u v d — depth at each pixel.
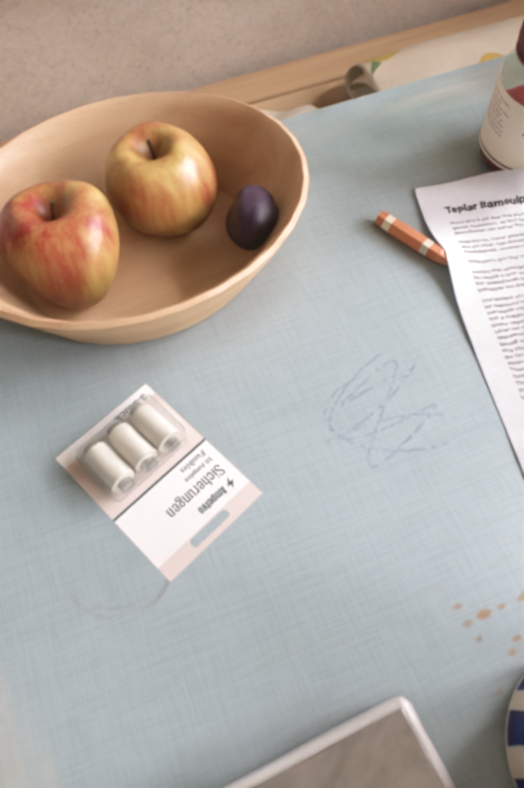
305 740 0.336
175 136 0.434
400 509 0.391
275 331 0.451
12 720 0.344
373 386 0.430
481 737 0.335
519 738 0.321
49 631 0.364
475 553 0.378
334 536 0.385
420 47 0.919
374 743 0.313
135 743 0.338
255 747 0.336
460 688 0.346
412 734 0.315
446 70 0.896
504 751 0.332
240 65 1.020
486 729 0.337
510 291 0.461
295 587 0.372
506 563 0.375
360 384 0.431
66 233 0.397
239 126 0.472
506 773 0.328
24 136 0.458
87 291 0.418
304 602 0.368
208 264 0.469
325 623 0.363
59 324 0.383
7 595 0.374
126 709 0.345
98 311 0.453
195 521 0.388
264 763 0.332
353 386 0.430
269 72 1.016
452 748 0.333
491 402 0.422
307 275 0.472
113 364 0.442
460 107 0.549
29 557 0.383
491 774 0.328
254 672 0.352
